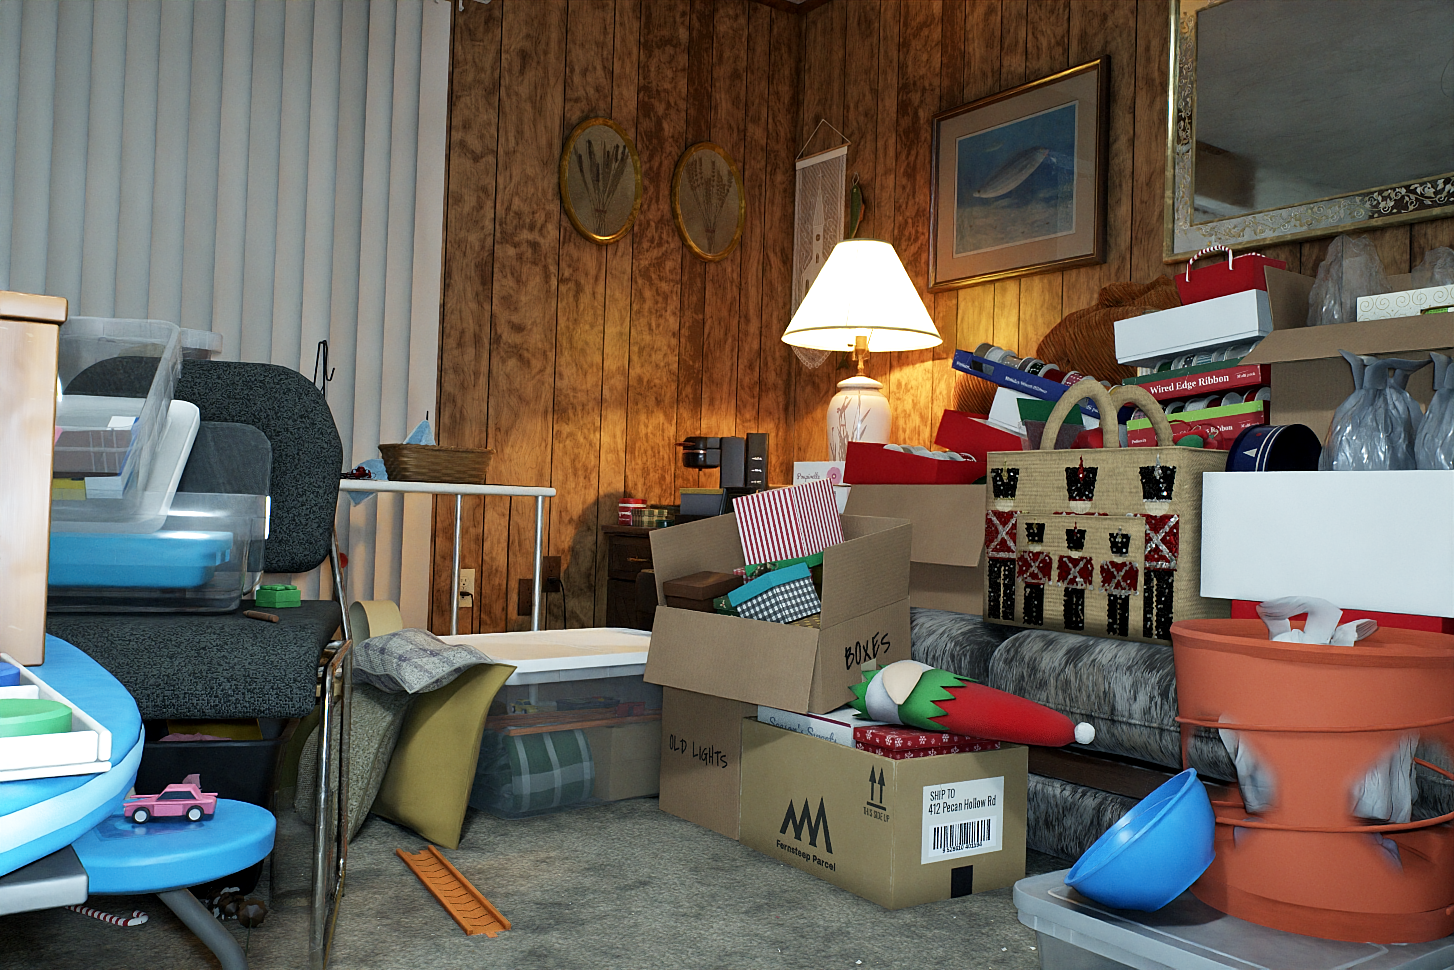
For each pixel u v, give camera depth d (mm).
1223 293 2389
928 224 3795
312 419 1926
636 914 1835
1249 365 2246
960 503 2515
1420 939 1371
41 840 456
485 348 3674
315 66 3280
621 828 2321
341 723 1911
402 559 3413
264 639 1473
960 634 2311
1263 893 1409
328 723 1460
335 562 1915
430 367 3478
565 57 3835
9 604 735
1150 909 1422
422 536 3463
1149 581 2018
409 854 2101
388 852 2114
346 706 1906
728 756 2298
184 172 3098
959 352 2957
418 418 3454
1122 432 2661
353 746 2232
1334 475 1817
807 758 2086
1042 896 1496
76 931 1688
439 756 2227
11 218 2877
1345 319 2704
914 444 3807
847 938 1760
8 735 459
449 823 2177
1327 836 1368
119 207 3000
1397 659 1343
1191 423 2334
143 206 3043
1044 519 2205
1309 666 1373
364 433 3364
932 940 1764
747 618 2195
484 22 3675
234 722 1950
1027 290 3457
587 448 3876
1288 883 1389
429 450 2823
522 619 3744
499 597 3699
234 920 1751
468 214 3644
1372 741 1354
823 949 1712
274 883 1925
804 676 2087
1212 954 1313
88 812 488
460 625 3626
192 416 1836
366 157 3360
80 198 2961
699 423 4125
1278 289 2223
